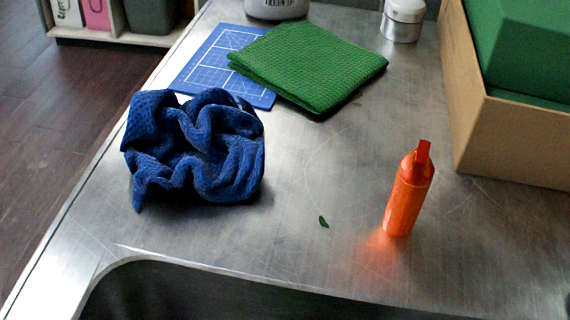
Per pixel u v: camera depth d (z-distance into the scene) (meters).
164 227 0.411
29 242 1.431
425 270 0.392
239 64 0.572
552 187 0.466
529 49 0.412
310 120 0.529
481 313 0.362
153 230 0.408
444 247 0.410
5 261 1.367
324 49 0.616
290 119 0.528
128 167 0.423
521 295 0.374
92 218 0.413
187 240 0.403
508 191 0.464
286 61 0.587
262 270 0.386
